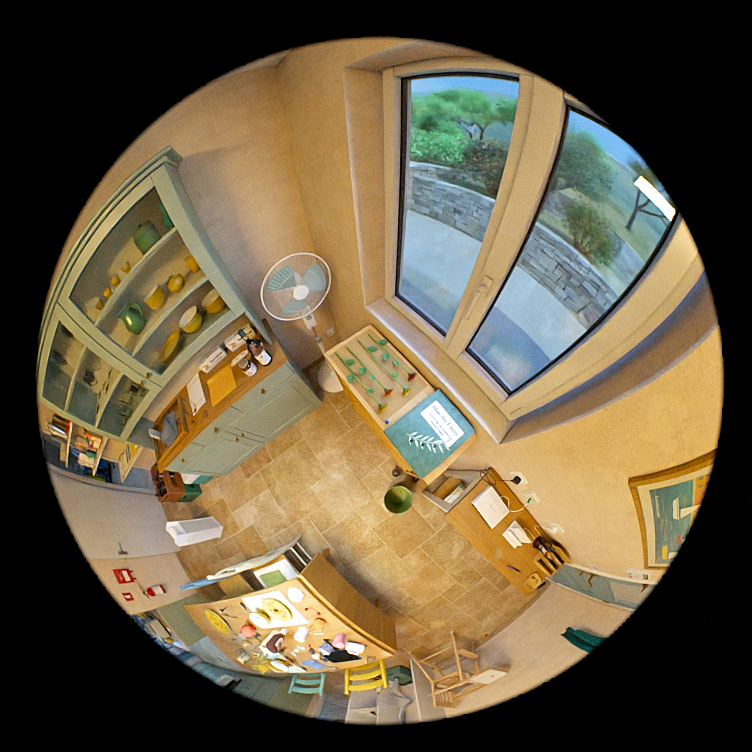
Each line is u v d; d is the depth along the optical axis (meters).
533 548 0.616
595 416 0.267
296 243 0.954
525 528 0.680
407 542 1.331
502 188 0.241
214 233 0.565
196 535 0.902
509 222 0.285
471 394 0.800
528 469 0.599
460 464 1.257
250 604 0.493
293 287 0.882
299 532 1.358
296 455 1.666
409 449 0.760
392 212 0.556
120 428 0.476
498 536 0.690
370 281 0.901
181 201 0.227
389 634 0.552
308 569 0.773
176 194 0.184
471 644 0.591
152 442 0.763
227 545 1.193
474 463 1.038
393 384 0.913
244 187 0.480
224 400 0.954
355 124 0.233
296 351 1.712
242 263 0.816
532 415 0.631
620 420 0.199
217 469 1.314
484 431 0.752
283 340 1.504
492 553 0.651
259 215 0.664
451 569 1.176
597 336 0.252
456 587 1.072
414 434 0.785
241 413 1.110
